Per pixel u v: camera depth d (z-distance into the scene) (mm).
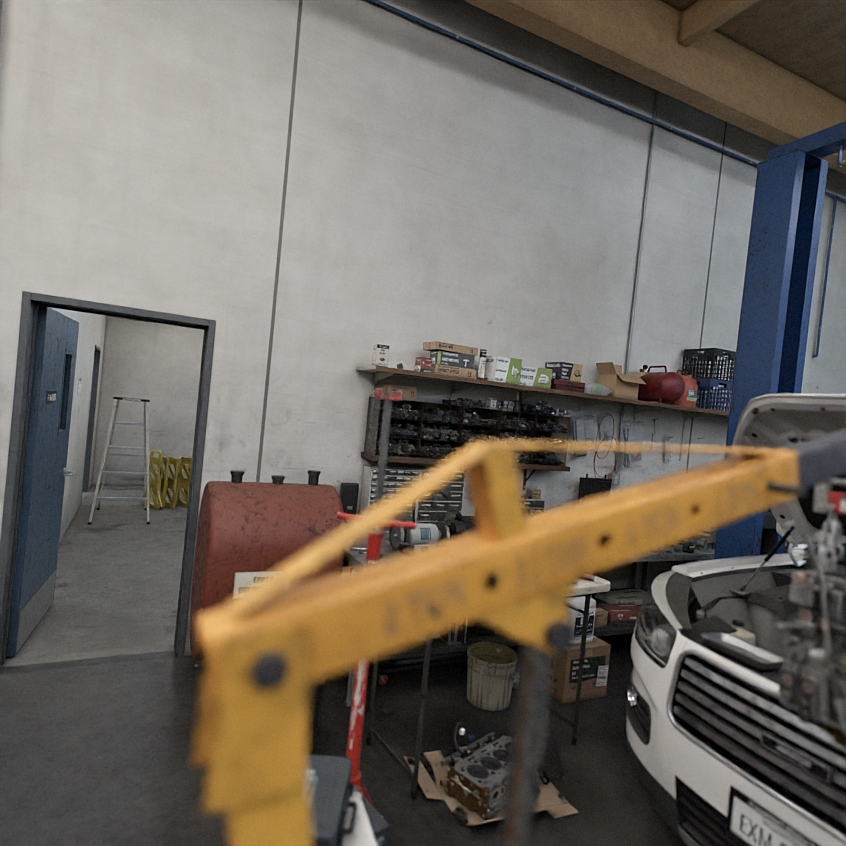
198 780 2563
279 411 3886
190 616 3558
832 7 4411
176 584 5020
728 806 1868
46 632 3876
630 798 2735
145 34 3426
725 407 5324
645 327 5305
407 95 4159
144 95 3440
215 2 3580
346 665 605
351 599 603
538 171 4690
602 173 4979
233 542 3115
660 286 5356
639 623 2536
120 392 9394
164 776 2570
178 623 3808
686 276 5495
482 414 4591
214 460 3723
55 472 4016
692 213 5478
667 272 5384
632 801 2715
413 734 3071
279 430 3894
